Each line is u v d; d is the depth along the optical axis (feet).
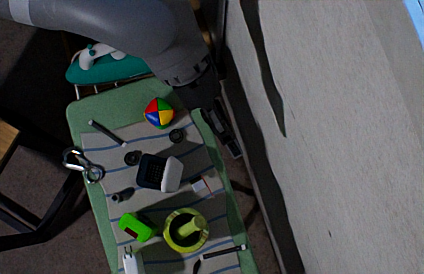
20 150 6.750
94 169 3.835
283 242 4.973
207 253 3.740
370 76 1.474
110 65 3.795
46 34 7.027
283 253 5.280
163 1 2.289
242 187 6.692
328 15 1.662
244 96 4.421
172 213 3.477
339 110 1.879
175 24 2.333
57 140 6.325
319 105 2.132
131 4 2.251
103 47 3.583
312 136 2.429
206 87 2.647
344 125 1.876
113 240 3.752
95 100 3.929
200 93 2.644
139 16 2.262
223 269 3.721
